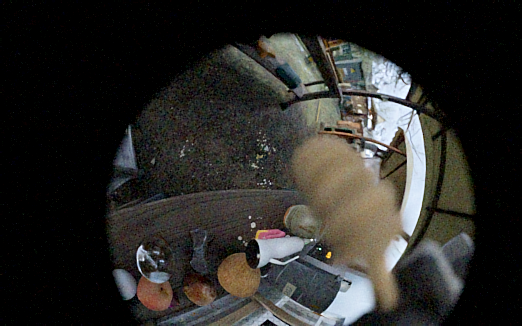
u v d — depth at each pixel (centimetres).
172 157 17.7
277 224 35.3
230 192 17.5
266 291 47.8
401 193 99.8
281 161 117.4
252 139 70.9
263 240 19.0
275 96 47.0
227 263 16.4
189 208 10.5
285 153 116.3
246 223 23.9
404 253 53.2
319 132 153.2
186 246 10.6
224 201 16.9
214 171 57.5
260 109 51.7
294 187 164.0
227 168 66.8
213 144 43.6
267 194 26.6
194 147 30.7
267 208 28.5
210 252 16.3
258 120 60.7
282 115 76.1
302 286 25.4
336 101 164.5
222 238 18.8
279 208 33.2
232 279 14.2
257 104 44.3
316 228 30.6
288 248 24.2
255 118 56.6
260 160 92.0
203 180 52.0
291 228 34.5
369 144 115.5
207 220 14.6
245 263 17.9
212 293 12.5
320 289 23.6
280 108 66.1
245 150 72.2
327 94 29.6
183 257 9.7
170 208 6.6
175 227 8.1
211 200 14.3
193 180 43.7
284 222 36.9
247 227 24.6
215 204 15.3
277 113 69.3
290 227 34.4
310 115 112.0
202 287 10.7
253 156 82.8
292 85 25.5
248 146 72.2
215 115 25.8
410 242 47.6
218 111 24.7
